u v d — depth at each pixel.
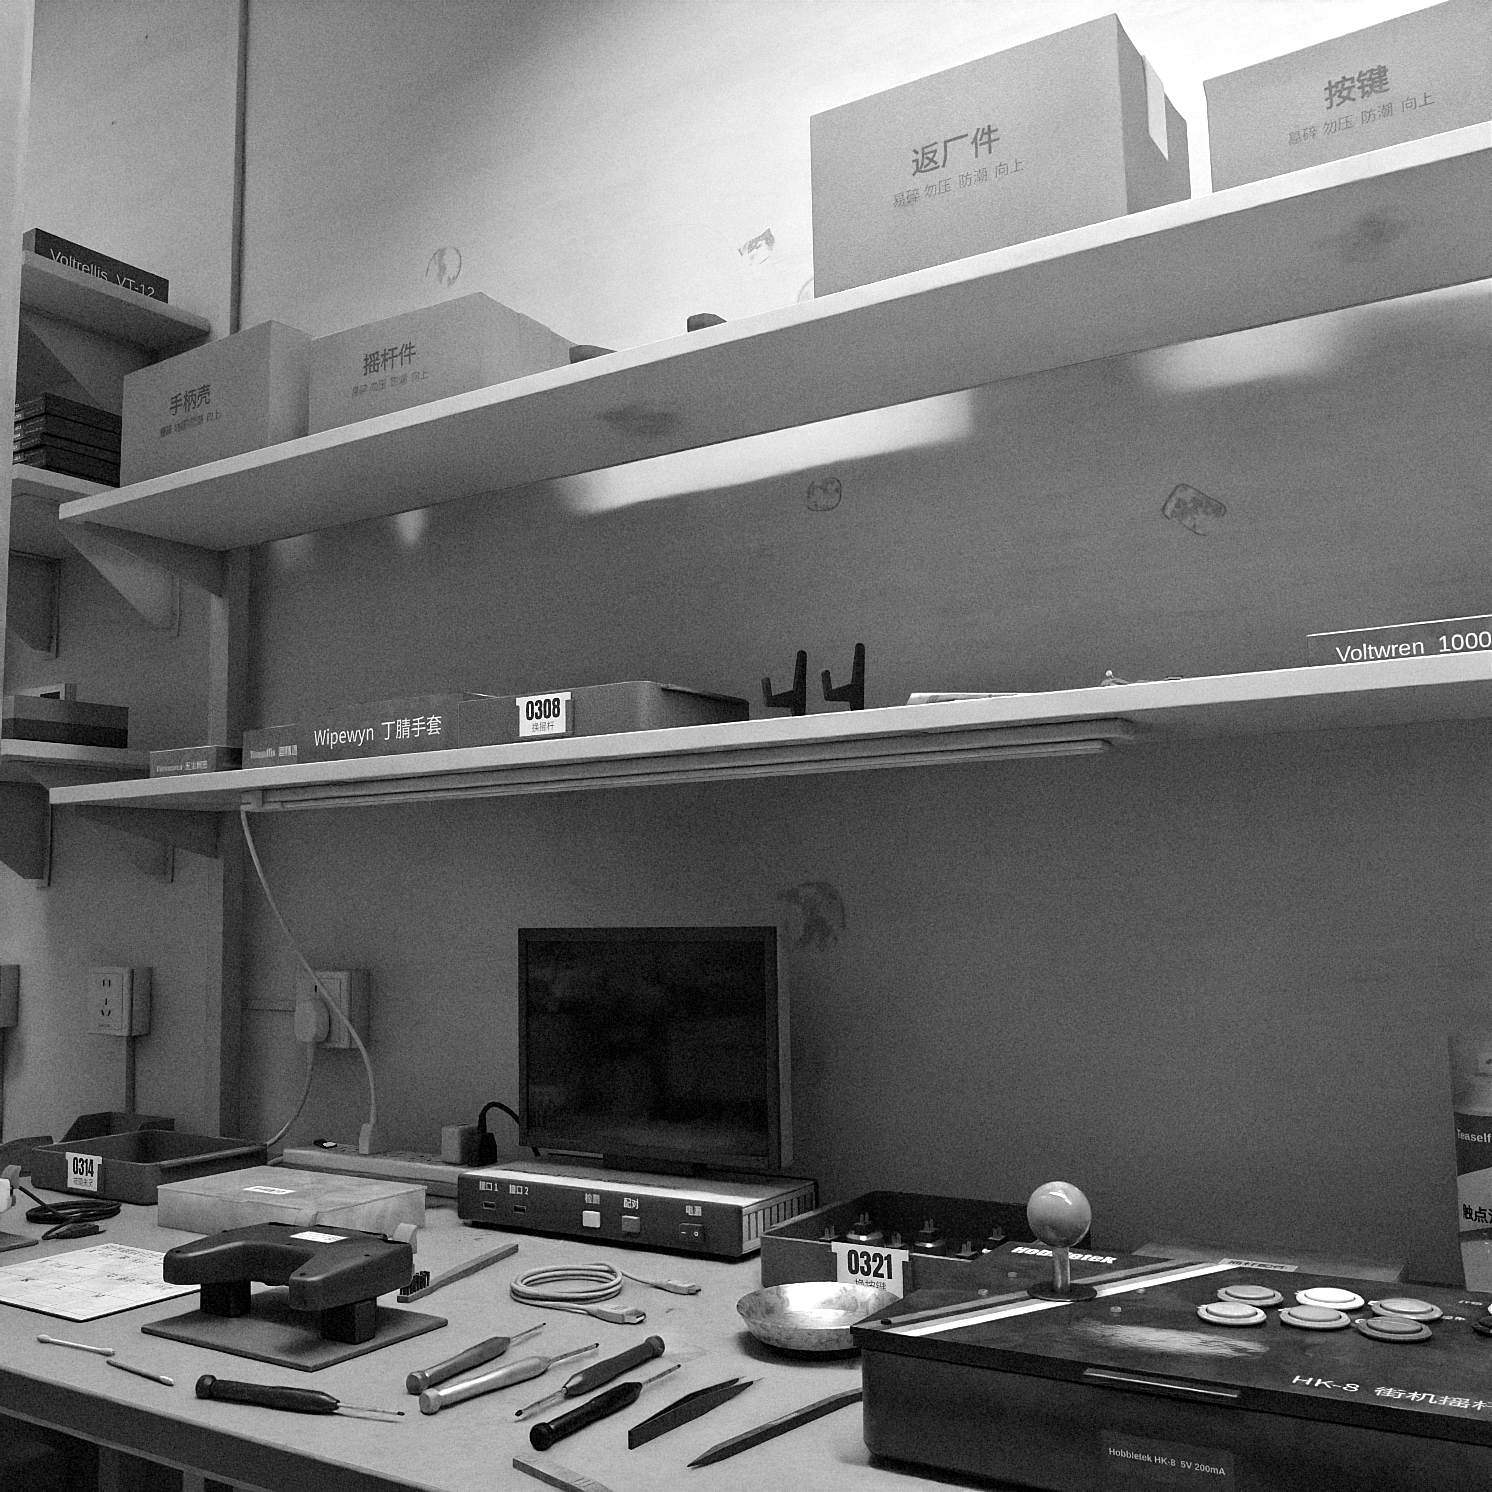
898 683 1.334
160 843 1.868
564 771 1.239
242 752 1.596
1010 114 1.056
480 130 1.682
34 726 1.680
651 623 1.491
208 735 1.832
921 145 1.093
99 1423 0.849
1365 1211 1.087
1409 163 0.890
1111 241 0.990
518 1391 0.850
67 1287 1.091
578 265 1.584
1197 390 1.207
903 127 1.103
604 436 1.380
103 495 1.589
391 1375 0.882
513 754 1.240
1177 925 1.180
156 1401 0.839
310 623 1.768
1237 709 0.957
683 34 1.532
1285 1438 0.622
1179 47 1.239
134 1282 1.104
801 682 1.239
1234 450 1.187
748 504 1.439
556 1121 1.343
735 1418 0.799
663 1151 1.275
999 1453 0.690
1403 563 1.111
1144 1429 0.655
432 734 1.361
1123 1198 1.185
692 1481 0.712
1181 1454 0.645
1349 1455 0.608
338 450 1.406
